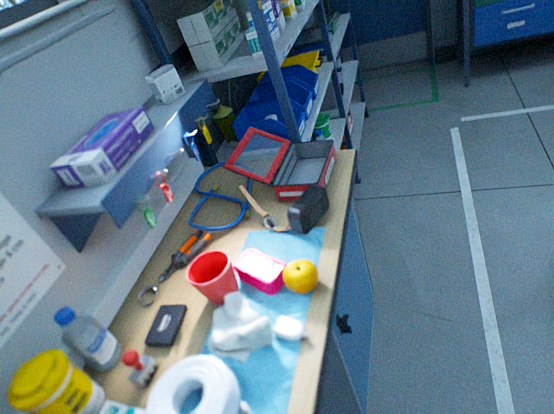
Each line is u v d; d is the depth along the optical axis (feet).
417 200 7.428
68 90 3.182
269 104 5.162
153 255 3.808
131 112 3.206
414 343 5.299
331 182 3.859
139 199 2.806
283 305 2.868
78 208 2.670
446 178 7.658
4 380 2.551
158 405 2.328
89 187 2.845
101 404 2.631
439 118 9.370
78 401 2.459
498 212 6.611
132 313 3.275
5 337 2.563
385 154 8.889
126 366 2.585
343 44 12.410
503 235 6.220
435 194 7.406
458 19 10.541
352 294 4.182
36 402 2.260
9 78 2.727
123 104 3.765
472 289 5.657
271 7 4.580
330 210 3.539
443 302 5.638
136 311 3.279
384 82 11.770
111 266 3.482
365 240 7.037
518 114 8.560
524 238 6.058
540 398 4.375
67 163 2.749
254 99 5.639
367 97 11.337
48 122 2.990
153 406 2.342
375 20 11.724
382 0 11.327
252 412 2.320
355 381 4.022
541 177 6.930
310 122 5.260
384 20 11.664
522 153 7.558
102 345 2.797
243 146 4.005
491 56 11.031
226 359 2.657
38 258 2.821
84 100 3.328
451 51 11.321
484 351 4.942
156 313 3.193
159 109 3.726
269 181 3.734
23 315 2.686
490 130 8.418
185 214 4.197
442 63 11.607
